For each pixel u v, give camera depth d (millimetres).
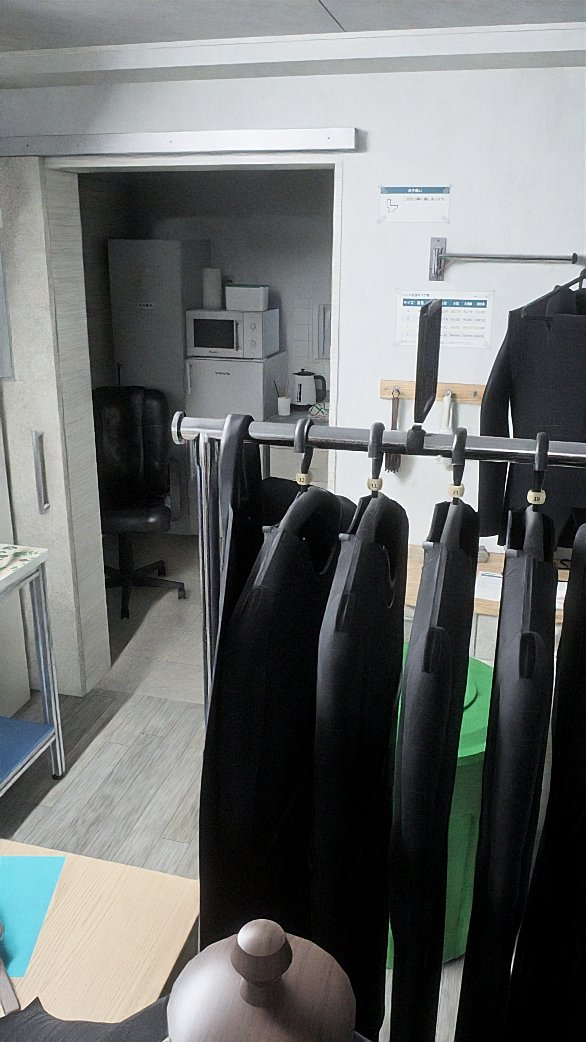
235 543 943
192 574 4786
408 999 808
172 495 4251
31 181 2834
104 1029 527
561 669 1089
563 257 2493
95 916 1305
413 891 761
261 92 2602
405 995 807
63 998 1160
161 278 4904
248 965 418
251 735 797
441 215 2580
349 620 788
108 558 5012
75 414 3215
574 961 861
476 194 2537
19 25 2215
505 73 2414
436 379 1040
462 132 2493
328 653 764
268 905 903
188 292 5001
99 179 4966
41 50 2499
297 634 892
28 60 2531
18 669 3367
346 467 2917
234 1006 429
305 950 468
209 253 5280
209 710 734
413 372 2755
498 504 2582
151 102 2698
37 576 2696
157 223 5342
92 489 3406
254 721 798
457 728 884
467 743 1949
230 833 806
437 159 2534
